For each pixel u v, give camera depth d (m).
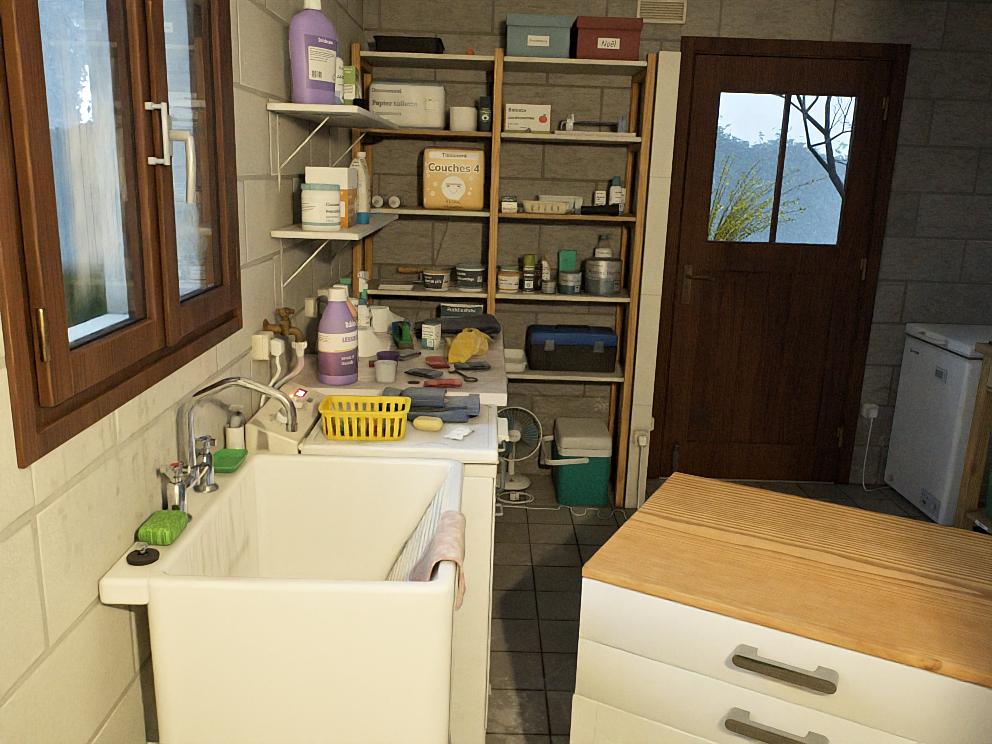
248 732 1.338
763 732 1.417
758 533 1.745
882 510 3.922
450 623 1.319
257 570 1.850
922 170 3.881
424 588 1.280
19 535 1.065
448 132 3.456
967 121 3.830
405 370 2.547
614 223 3.931
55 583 1.159
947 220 3.937
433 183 3.568
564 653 2.675
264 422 1.933
